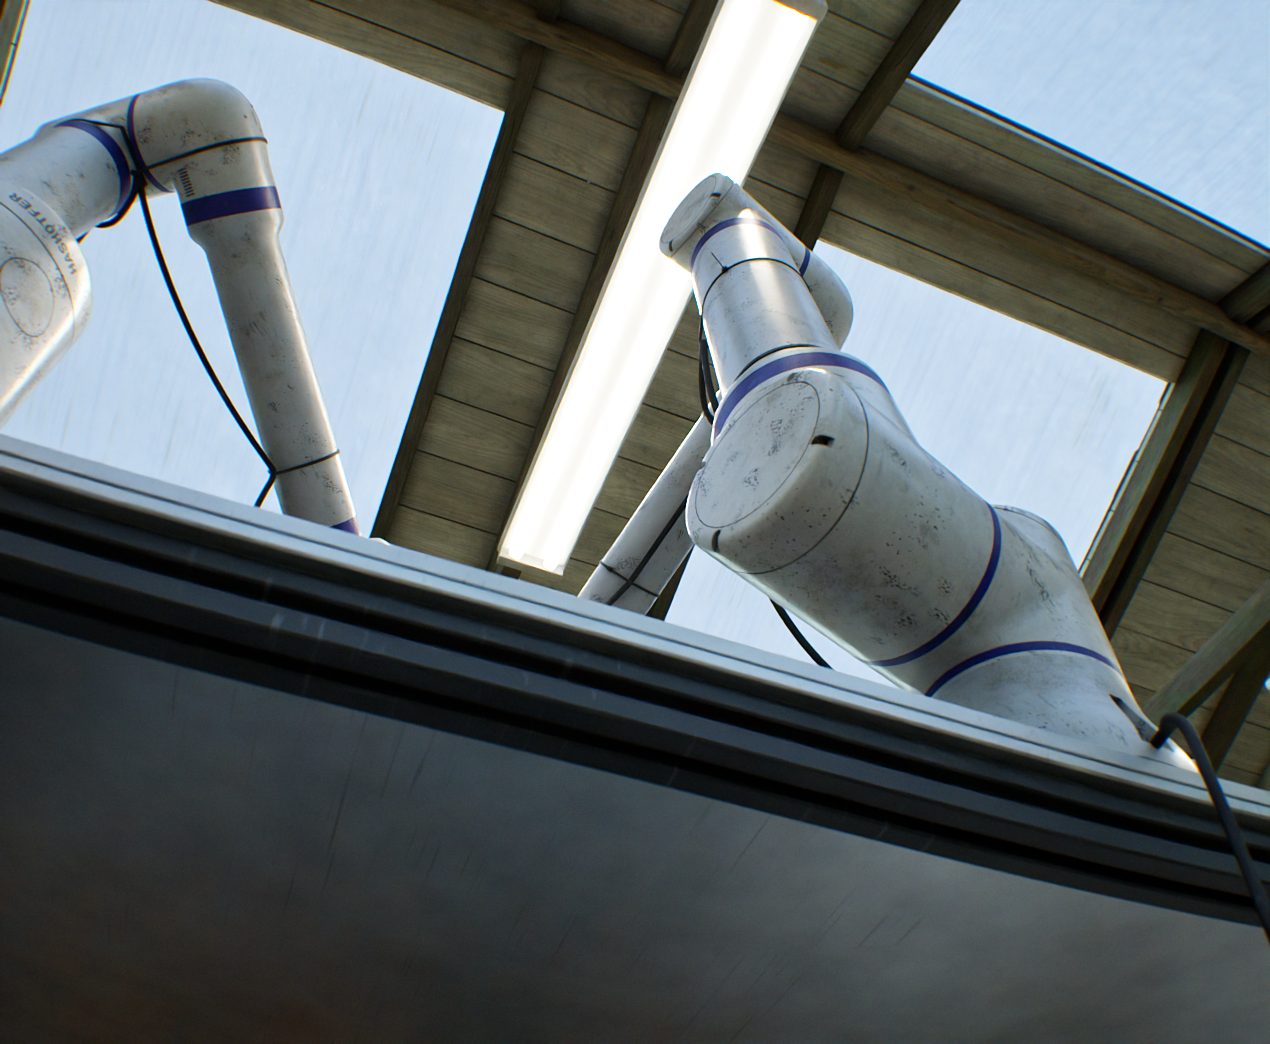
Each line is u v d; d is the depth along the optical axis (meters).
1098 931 0.708
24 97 2.513
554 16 2.473
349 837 0.659
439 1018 0.803
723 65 1.578
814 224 2.720
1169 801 0.618
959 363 3.017
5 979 0.805
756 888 0.683
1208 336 2.992
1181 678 2.795
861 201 2.812
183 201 1.206
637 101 2.671
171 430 2.795
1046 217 2.854
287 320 1.261
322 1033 0.827
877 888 0.680
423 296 2.778
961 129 2.661
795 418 0.733
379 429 2.863
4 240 0.679
